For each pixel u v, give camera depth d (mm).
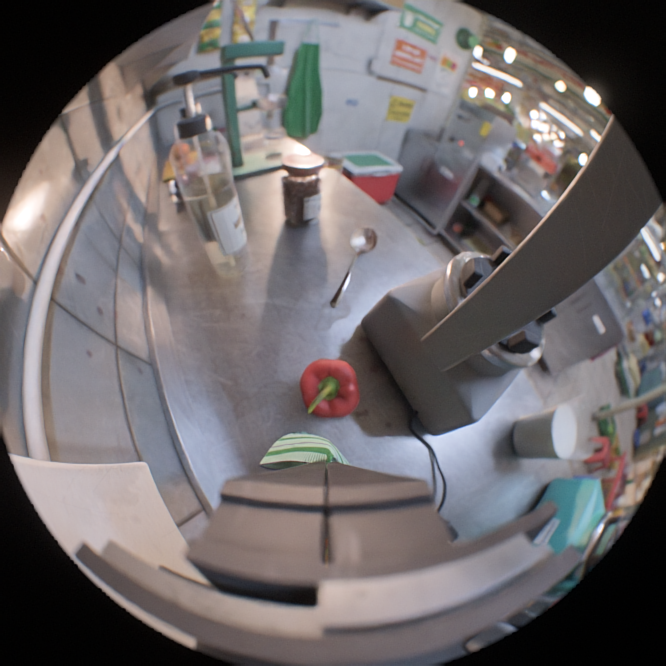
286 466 141
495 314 134
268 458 150
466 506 256
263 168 580
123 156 245
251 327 352
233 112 403
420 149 1493
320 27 459
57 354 78
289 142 743
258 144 722
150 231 360
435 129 1559
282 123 1041
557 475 277
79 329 113
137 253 295
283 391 313
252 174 577
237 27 296
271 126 1027
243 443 271
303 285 403
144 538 54
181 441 201
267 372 323
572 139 2084
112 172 202
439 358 210
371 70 836
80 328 115
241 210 487
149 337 247
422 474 279
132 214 295
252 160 605
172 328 329
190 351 317
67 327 97
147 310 264
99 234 170
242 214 480
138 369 199
